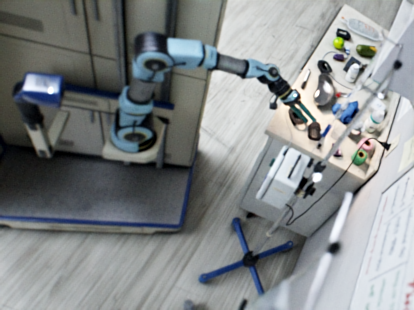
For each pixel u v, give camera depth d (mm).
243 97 2603
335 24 2088
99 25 1184
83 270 1691
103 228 1722
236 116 2497
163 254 1878
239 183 2267
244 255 1951
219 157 2289
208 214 2085
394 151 1497
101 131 1639
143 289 1764
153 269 1825
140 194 1822
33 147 1688
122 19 1149
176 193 1907
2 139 1592
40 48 1230
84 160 1778
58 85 1044
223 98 2519
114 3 1094
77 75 1348
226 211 2142
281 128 1546
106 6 1129
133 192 1812
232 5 3007
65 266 1667
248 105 2589
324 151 1594
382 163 1571
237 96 2583
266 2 3226
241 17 2988
